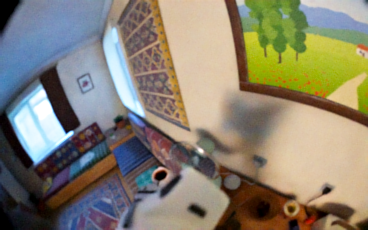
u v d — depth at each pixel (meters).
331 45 0.117
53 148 1.376
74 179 1.372
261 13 0.202
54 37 0.603
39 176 0.958
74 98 1.634
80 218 0.976
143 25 0.585
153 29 0.549
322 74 0.178
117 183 1.664
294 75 0.246
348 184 0.161
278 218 0.393
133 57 0.918
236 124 0.529
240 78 0.375
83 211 1.109
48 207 0.838
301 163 0.350
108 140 1.974
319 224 0.200
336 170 0.218
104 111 2.193
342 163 0.193
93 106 1.985
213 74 0.477
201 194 0.101
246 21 0.247
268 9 0.181
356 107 0.118
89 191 1.496
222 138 0.653
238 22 0.256
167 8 0.413
